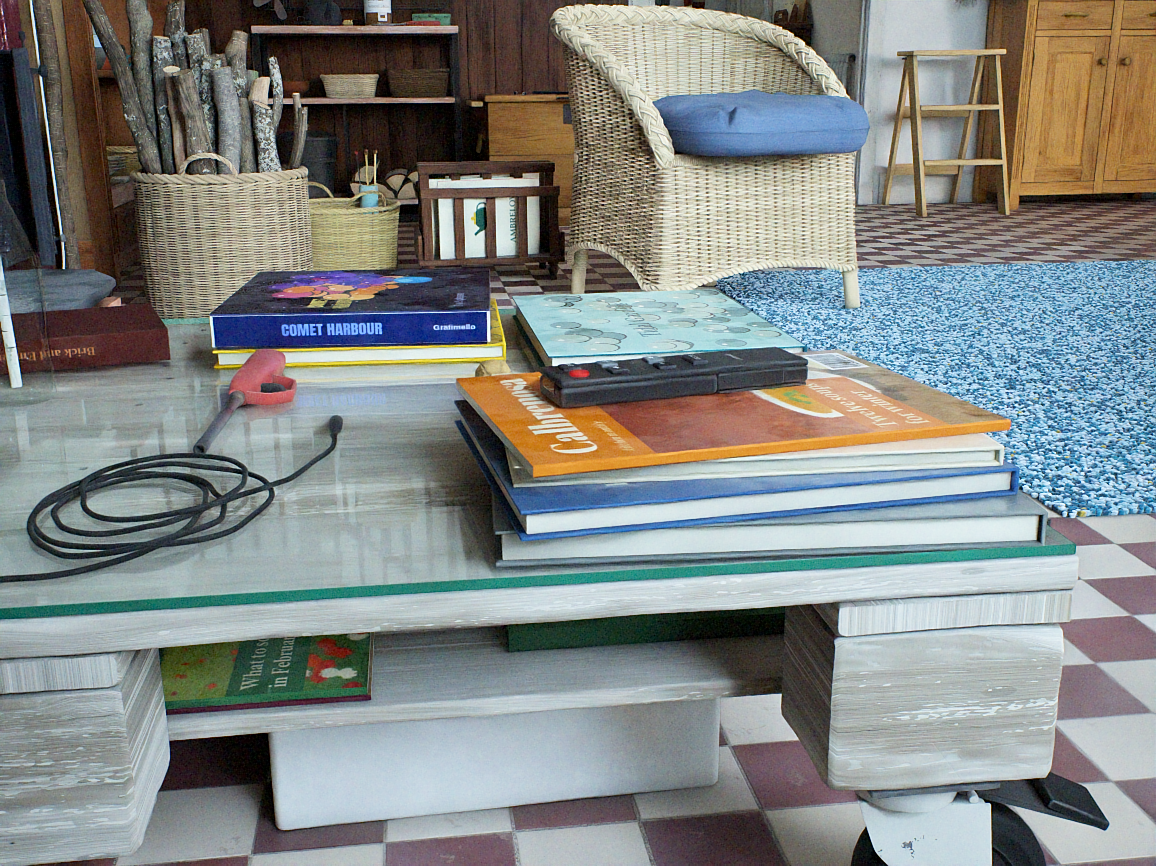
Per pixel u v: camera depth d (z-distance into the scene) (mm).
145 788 688
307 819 960
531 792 987
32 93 2561
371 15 4822
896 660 699
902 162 5552
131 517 732
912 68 5117
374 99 4835
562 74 5252
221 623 636
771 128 2554
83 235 3455
